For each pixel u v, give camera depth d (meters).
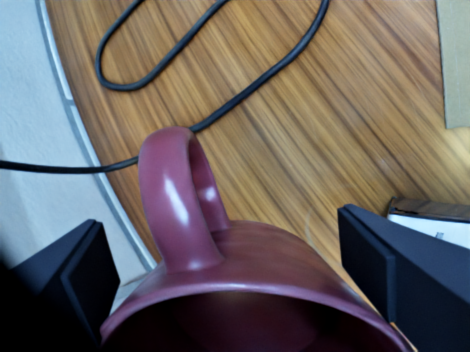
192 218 0.072
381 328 0.058
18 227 0.171
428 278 0.050
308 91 0.314
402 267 0.059
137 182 0.308
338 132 0.298
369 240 0.071
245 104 0.319
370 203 0.274
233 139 0.310
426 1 0.322
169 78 0.339
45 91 0.325
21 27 0.343
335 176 0.286
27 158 0.235
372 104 0.301
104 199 0.299
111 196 0.314
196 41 0.347
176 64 0.342
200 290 0.055
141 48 0.355
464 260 0.053
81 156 0.314
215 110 0.321
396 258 0.062
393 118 0.295
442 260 0.055
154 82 0.340
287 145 0.301
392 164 0.282
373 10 0.327
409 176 0.276
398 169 0.280
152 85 0.340
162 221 0.069
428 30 0.313
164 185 0.075
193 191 0.077
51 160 0.266
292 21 0.337
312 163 0.293
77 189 0.272
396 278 0.061
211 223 0.120
